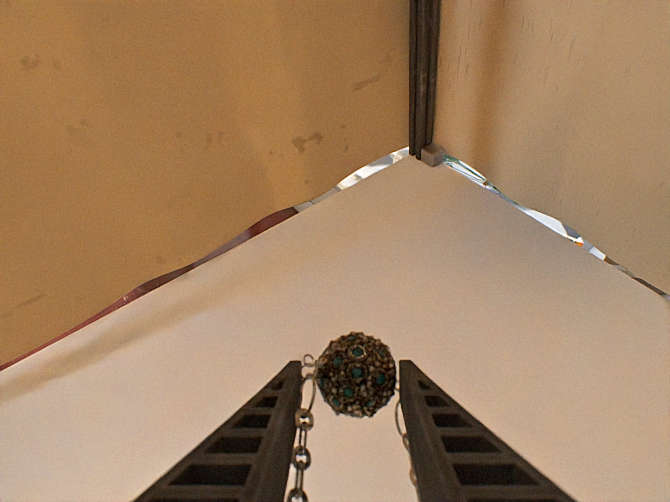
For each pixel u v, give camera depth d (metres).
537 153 0.422
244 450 0.106
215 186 0.434
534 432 0.316
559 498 0.080
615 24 0.319
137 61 0.333
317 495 0.304
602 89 0.350
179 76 0.359
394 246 0.450
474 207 0.475
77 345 0.409
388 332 0.384
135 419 0.355
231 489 0.085
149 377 0.379
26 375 0.393
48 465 0.337
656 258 0.372
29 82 0.306
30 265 0.369
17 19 0.283
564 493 0.081
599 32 0.329
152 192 0.396
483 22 0.411
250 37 0.374
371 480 0.307
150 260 0.440
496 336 0.370
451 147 0.530
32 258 0.367
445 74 0.476
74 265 0.394
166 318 0.419
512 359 0.355
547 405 0.328
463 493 0.082
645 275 0.388
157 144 0.375
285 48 0.391
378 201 0.498
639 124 0.336
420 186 0.507
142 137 0.364
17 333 0.394
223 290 0.435
